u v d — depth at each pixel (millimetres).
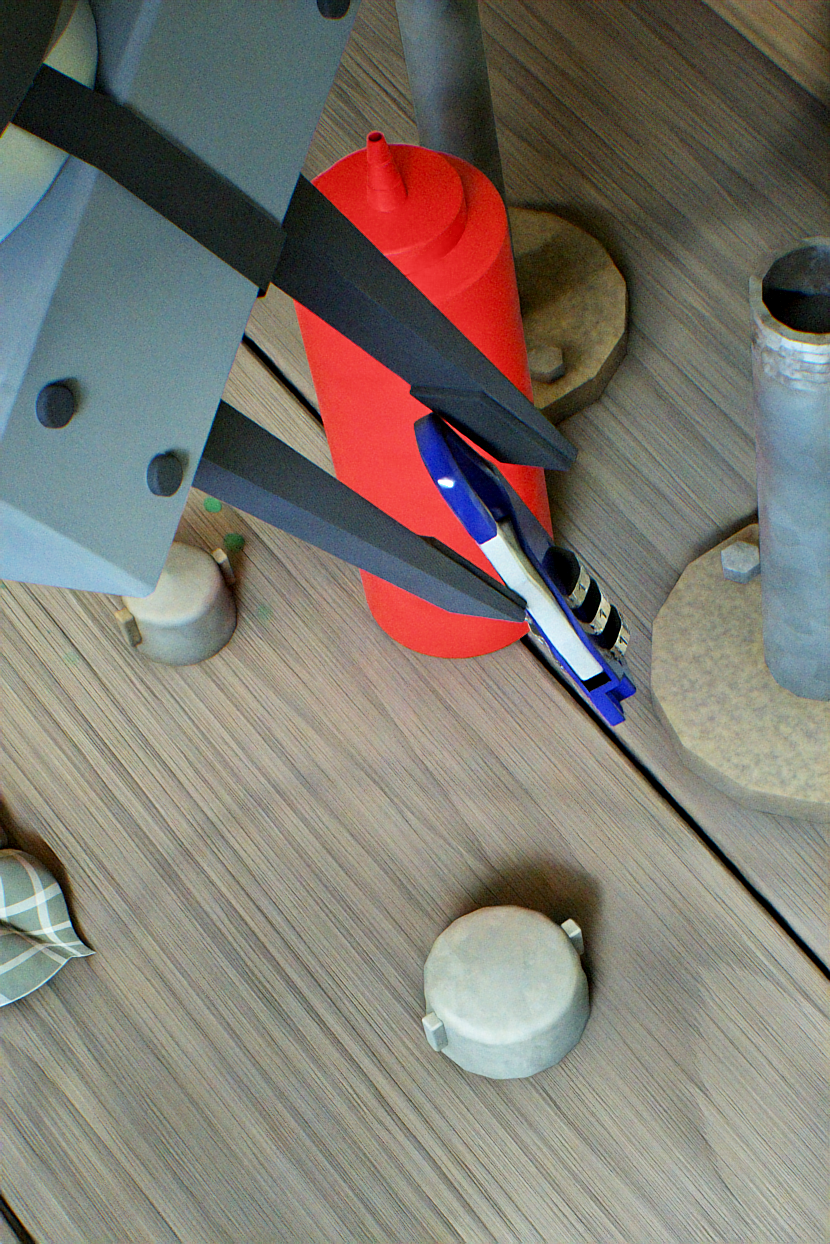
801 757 814
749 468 871
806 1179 775
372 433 756
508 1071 790
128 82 395
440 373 512
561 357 872
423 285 710
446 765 837
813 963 802
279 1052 803
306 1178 787
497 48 952
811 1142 779
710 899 812
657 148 928
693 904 811
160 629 843
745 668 828
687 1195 776
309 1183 786
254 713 849
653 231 913
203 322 418
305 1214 782
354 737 843
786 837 818
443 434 520
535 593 539
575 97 940
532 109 939
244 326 425
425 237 703
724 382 885
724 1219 772
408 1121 791
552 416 878
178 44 401
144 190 401
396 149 716
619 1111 787
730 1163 778
